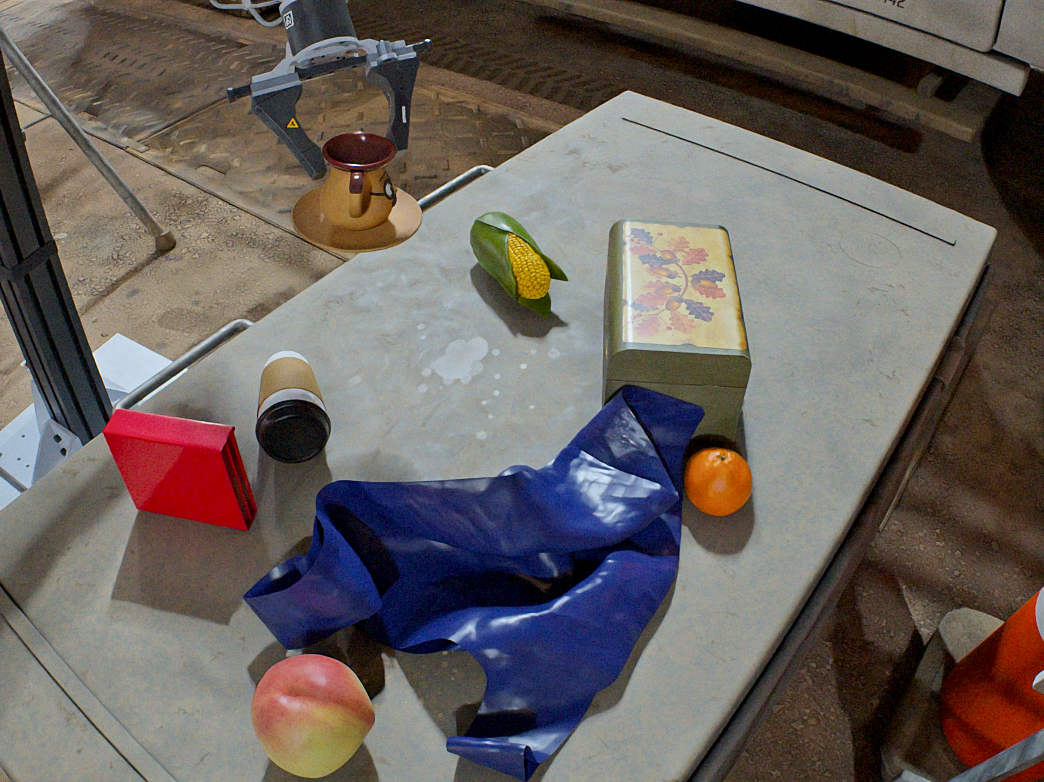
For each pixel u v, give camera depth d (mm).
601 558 684
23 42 3536
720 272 823
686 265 830
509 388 859
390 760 580
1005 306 2097
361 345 901
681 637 660
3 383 1816
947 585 1476
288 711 528
